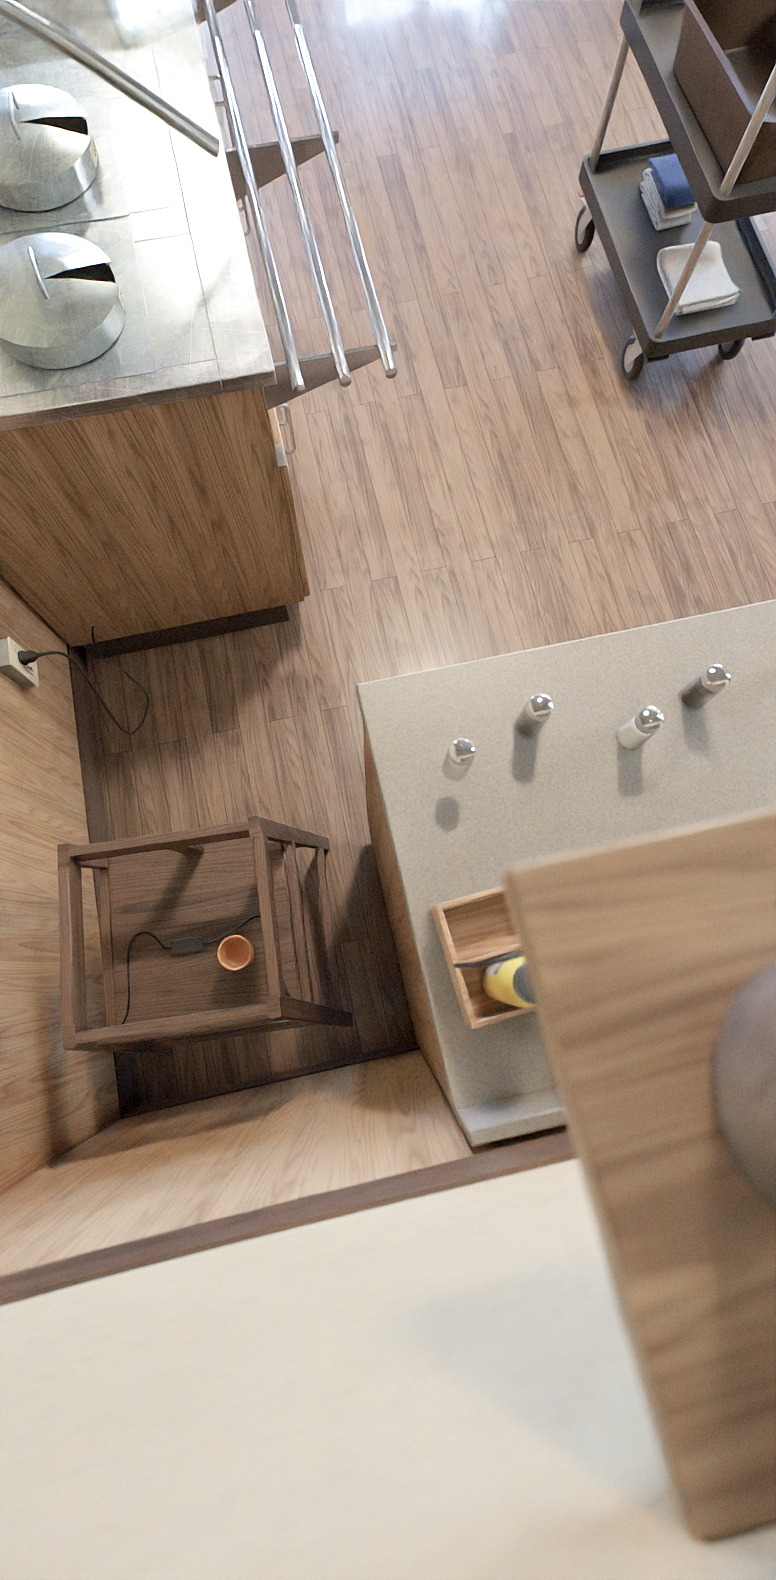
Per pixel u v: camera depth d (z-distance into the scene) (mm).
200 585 1668
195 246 1190
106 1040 1091
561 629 1951
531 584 1989
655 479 2081
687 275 1766
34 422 1124
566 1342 358
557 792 884
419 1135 818
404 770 892
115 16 1584
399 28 2582
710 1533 237
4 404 1106
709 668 846
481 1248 484
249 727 1877
